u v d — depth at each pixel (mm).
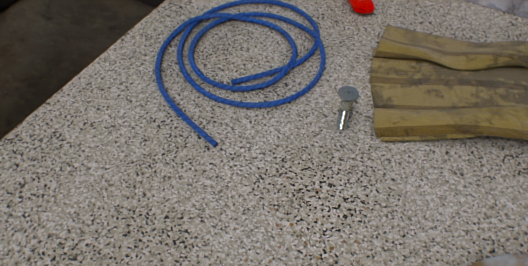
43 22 1822
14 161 477
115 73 560
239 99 533
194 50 587
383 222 432
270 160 478
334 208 442
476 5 647
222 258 410
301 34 607
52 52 1709
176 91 541
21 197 450
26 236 423
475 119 491
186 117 507
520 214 437
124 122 511
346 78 555
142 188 456
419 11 638
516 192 453
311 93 539
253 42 597
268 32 610
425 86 545
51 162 476
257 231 427
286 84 548
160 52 574
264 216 436
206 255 412
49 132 502
